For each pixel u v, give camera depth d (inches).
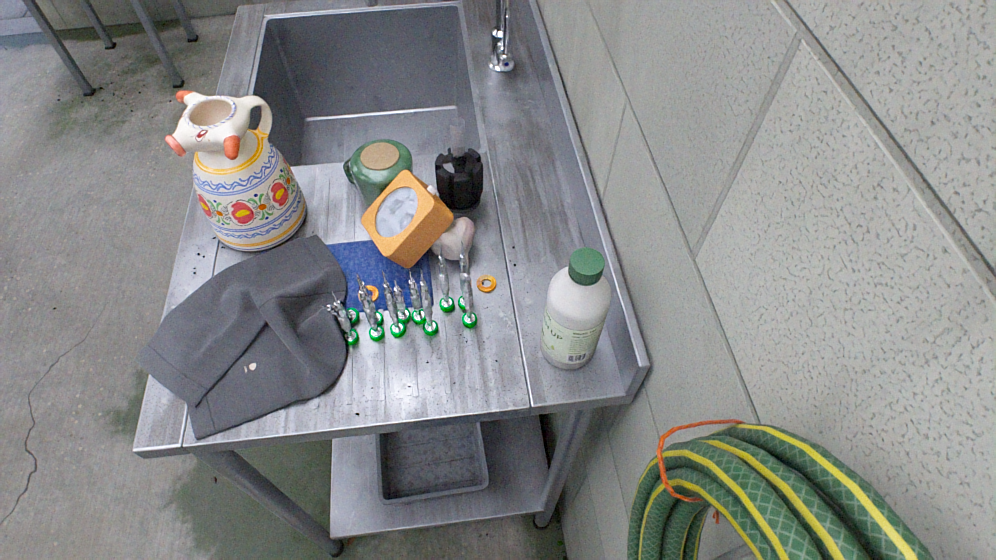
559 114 35.50
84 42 103.46
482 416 27.22
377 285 30.89
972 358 9.33
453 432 53.43
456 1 47.37
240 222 30.09
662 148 21.75
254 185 29.13
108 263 74.41
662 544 17.81
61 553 54.27
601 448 36.42
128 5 104.17
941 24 9.26
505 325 29.59
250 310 29.19
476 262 31.90
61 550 54.42
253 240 31.25
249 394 27.10
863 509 9.60
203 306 29.83
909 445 10.89
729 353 18.01
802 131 13.27
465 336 29.22
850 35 11.38
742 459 12.11
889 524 9.22
